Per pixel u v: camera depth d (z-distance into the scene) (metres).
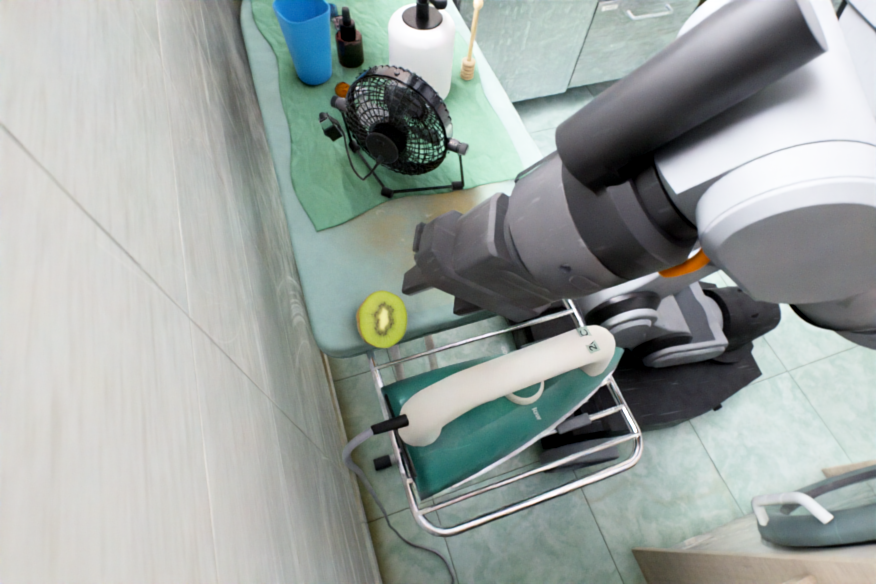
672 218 0.218
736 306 1.123
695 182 0.190
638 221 0.219
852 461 1.321
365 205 0.568
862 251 0.185
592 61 1.707
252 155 0.907
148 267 0.239
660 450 1.305
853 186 0.155
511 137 0.640
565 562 1.161
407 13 0.571
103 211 0.206
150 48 0.361
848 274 0.202
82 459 0.145
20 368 0.129
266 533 0.318
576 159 0.210
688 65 0.167
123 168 0.242
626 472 1.271
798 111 0.169
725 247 0.190
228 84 0.828
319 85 0.666
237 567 0.248
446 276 0.309
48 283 0.152
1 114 0.152
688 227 0.221
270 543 0.320
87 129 0.212
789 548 0.854
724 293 1.148
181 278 0.286
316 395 0.877
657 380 1.222
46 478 0.127
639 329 0.857
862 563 0.584
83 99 0.216
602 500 1.234
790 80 0.175
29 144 0.163
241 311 0.429
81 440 0.147
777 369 1.443
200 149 0.444
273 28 0.720
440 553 1.154
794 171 0.162
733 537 1.035
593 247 0.237
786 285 0.216
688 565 0.953
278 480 0.393
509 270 0.293
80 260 0.175
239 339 0.392
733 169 0.179
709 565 0.886
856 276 0.203
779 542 0.838
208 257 0.364
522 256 0.268
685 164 0.196
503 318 1.471
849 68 0.178
